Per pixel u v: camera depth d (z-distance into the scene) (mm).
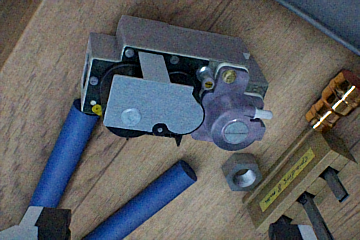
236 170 510
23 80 450
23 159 489
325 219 582
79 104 456
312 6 448
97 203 527
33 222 201
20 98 458
